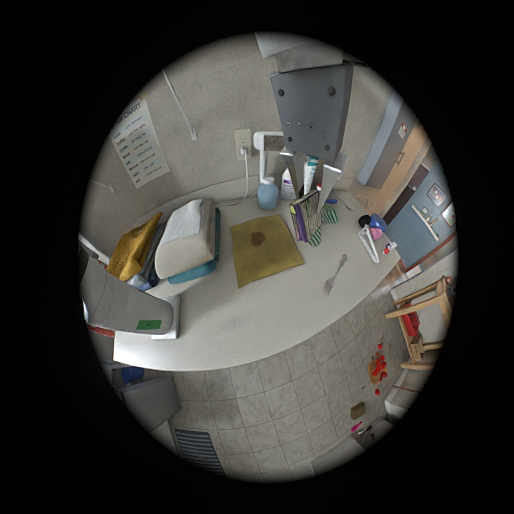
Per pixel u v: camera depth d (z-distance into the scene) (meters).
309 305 0.263
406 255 1.234
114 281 0.077
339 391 0.617
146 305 0.138
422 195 0.672
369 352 0.764
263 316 0.249
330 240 0.380
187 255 0.221
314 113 0.054
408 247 1.170
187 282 0.280
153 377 0.530
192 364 0.176
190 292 0.266
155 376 0.545
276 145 0.247
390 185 0.702
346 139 0.362
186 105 0.151
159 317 0.165
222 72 0.114
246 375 0.747
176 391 0.532
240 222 0.410
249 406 0.594
